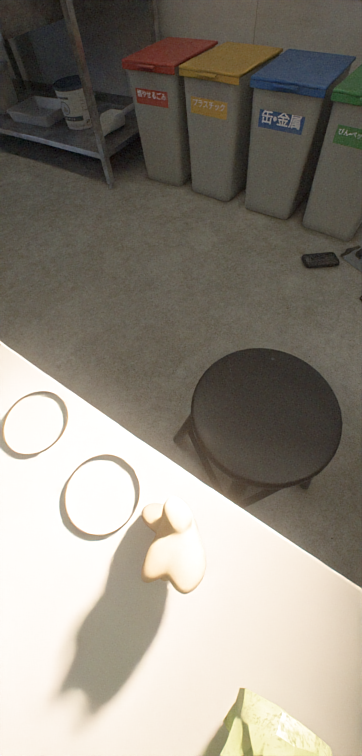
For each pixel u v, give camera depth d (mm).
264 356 635
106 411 1104
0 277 1513
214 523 238
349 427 1011
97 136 1584
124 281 1428
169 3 1477
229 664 195
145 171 1923
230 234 1546
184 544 198
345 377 1103
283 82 1099
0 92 1996
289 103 1149
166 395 1119
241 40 1437
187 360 1187
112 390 1145
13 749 180
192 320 1283
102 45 1830
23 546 239
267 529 234
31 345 1280
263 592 213
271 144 1308
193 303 1330
